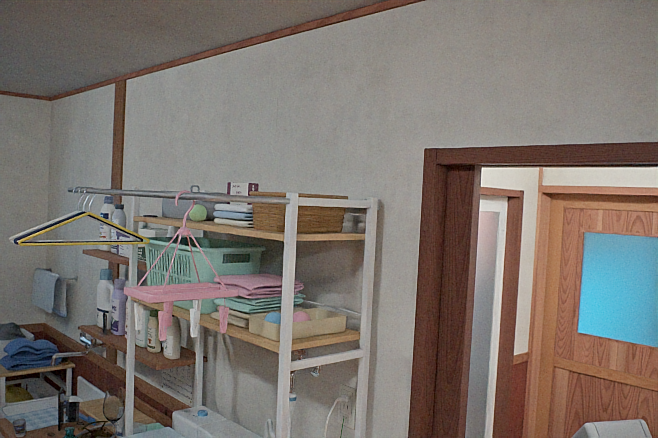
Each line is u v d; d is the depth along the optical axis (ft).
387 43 5.463
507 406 11.473
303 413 6.280
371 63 5.608
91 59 8.461
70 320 11.290
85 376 10.660
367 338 5.364
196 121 7.922
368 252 5.327
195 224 5.743
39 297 11.603
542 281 12.034
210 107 7.671
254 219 5.250
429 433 5.177
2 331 10.832
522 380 11.869
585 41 4.111
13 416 8.376
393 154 5.401
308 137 6.259
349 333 5.388
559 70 4.252
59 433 7.939
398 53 5.366
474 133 4.777
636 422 9.453
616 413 11.077
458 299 5.047
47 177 12.272
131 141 9.374
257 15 6.072
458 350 5.040
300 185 6.346
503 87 4.586
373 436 5.547
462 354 5.010
